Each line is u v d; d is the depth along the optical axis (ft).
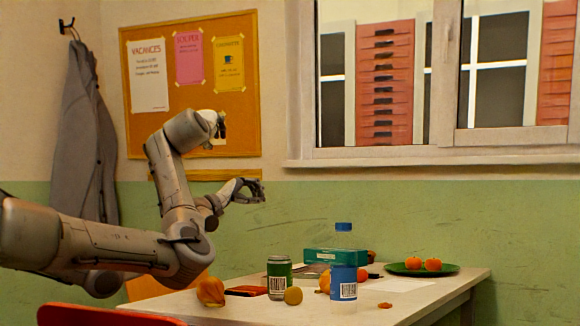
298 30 8.112
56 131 8.500
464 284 6.105
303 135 8.220
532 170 6.878
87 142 8.443
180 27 8.413
